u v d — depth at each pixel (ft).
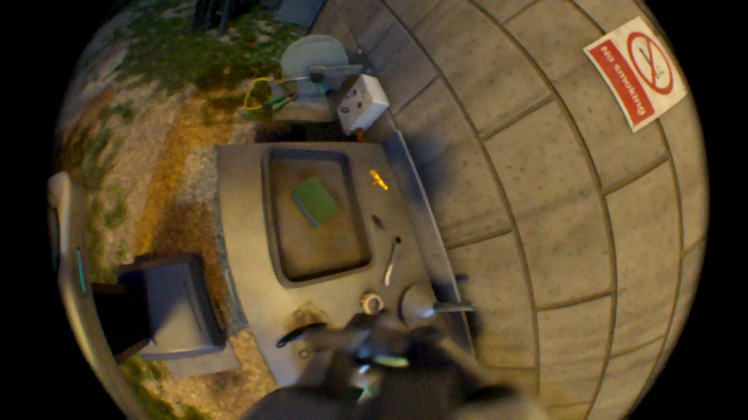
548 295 1.108
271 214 1.164
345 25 2.617
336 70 2.333
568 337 0.901
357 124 2.335
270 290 1.104
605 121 0.677
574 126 0.890
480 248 1.587
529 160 1.193
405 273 1.756
